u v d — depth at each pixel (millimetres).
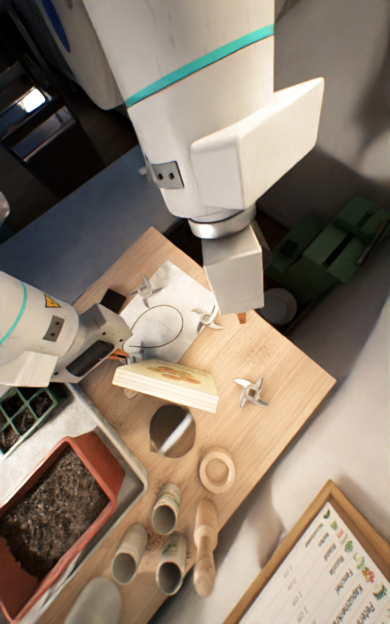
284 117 103
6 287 183
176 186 136
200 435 437
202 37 83
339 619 190
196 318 494
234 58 90
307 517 280
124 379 263
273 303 1141
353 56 600
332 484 285
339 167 850
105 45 98
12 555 368
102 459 402
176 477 423
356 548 217
